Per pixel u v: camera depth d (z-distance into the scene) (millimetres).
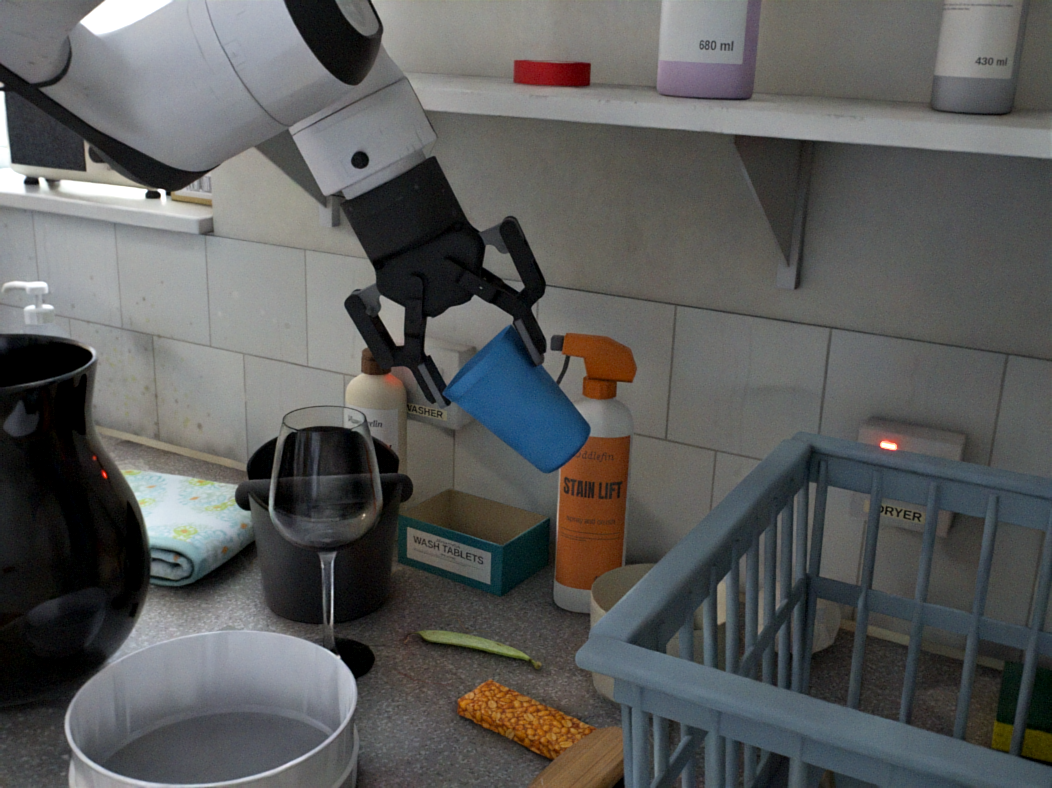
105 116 645
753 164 901
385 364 840
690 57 893
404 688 982
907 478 859
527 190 1169
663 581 651
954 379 1007
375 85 760
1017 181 951
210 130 684
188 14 666
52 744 890
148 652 892
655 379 1145
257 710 938
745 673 784
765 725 555
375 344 837
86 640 886
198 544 1134
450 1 1157
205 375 1439
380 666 1014
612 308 1148
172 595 1124
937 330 1011
